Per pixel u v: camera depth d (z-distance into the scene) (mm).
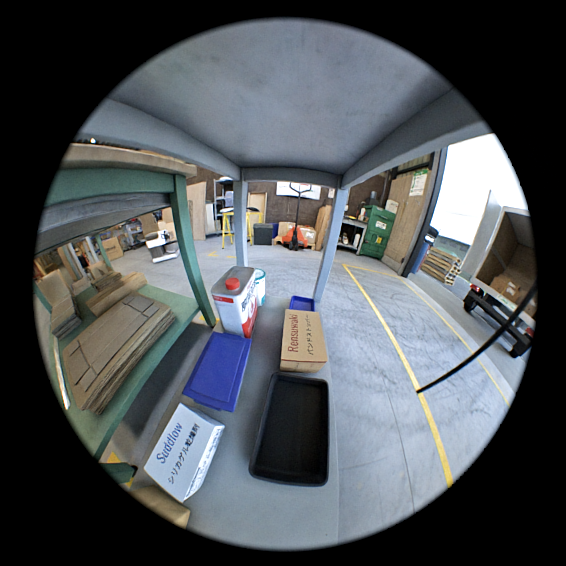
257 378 320
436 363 422
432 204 1037
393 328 738
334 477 98
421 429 177
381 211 1994
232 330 389
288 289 1084
